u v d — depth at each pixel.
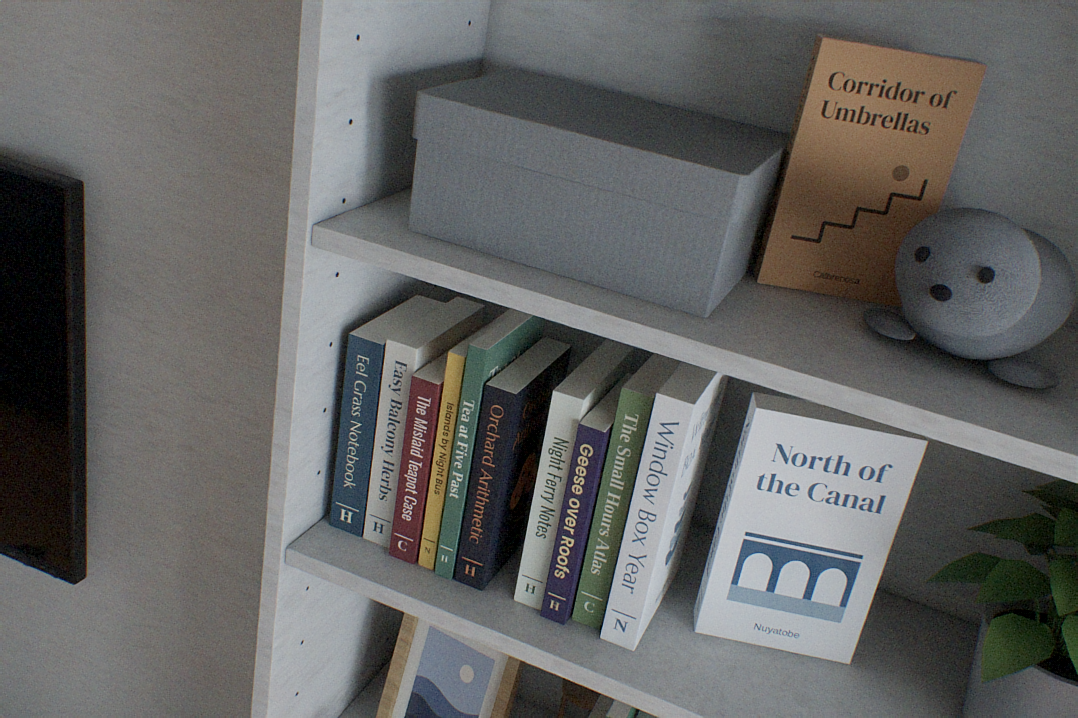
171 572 1.500
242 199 1.249
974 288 0.706
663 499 0.864
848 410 0.738
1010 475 0.991
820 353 0.780
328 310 0.917
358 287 0.954
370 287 0.975
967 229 0.715
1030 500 0.991
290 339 0.889
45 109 1.312
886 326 0.816
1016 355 0.843
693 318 0.802
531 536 0.930
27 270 1.325
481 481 0.925
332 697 1.188
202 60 1.207
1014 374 0.770
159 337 1.366
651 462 0.857
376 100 0.886
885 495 0.889
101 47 1.252
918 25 0.897
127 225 1.325
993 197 0.918
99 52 1.255
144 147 1.276
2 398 1.416
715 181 0.764
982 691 0.879
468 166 0.837
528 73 0.977
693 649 0.941
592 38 1.000
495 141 0.816
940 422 0.718
